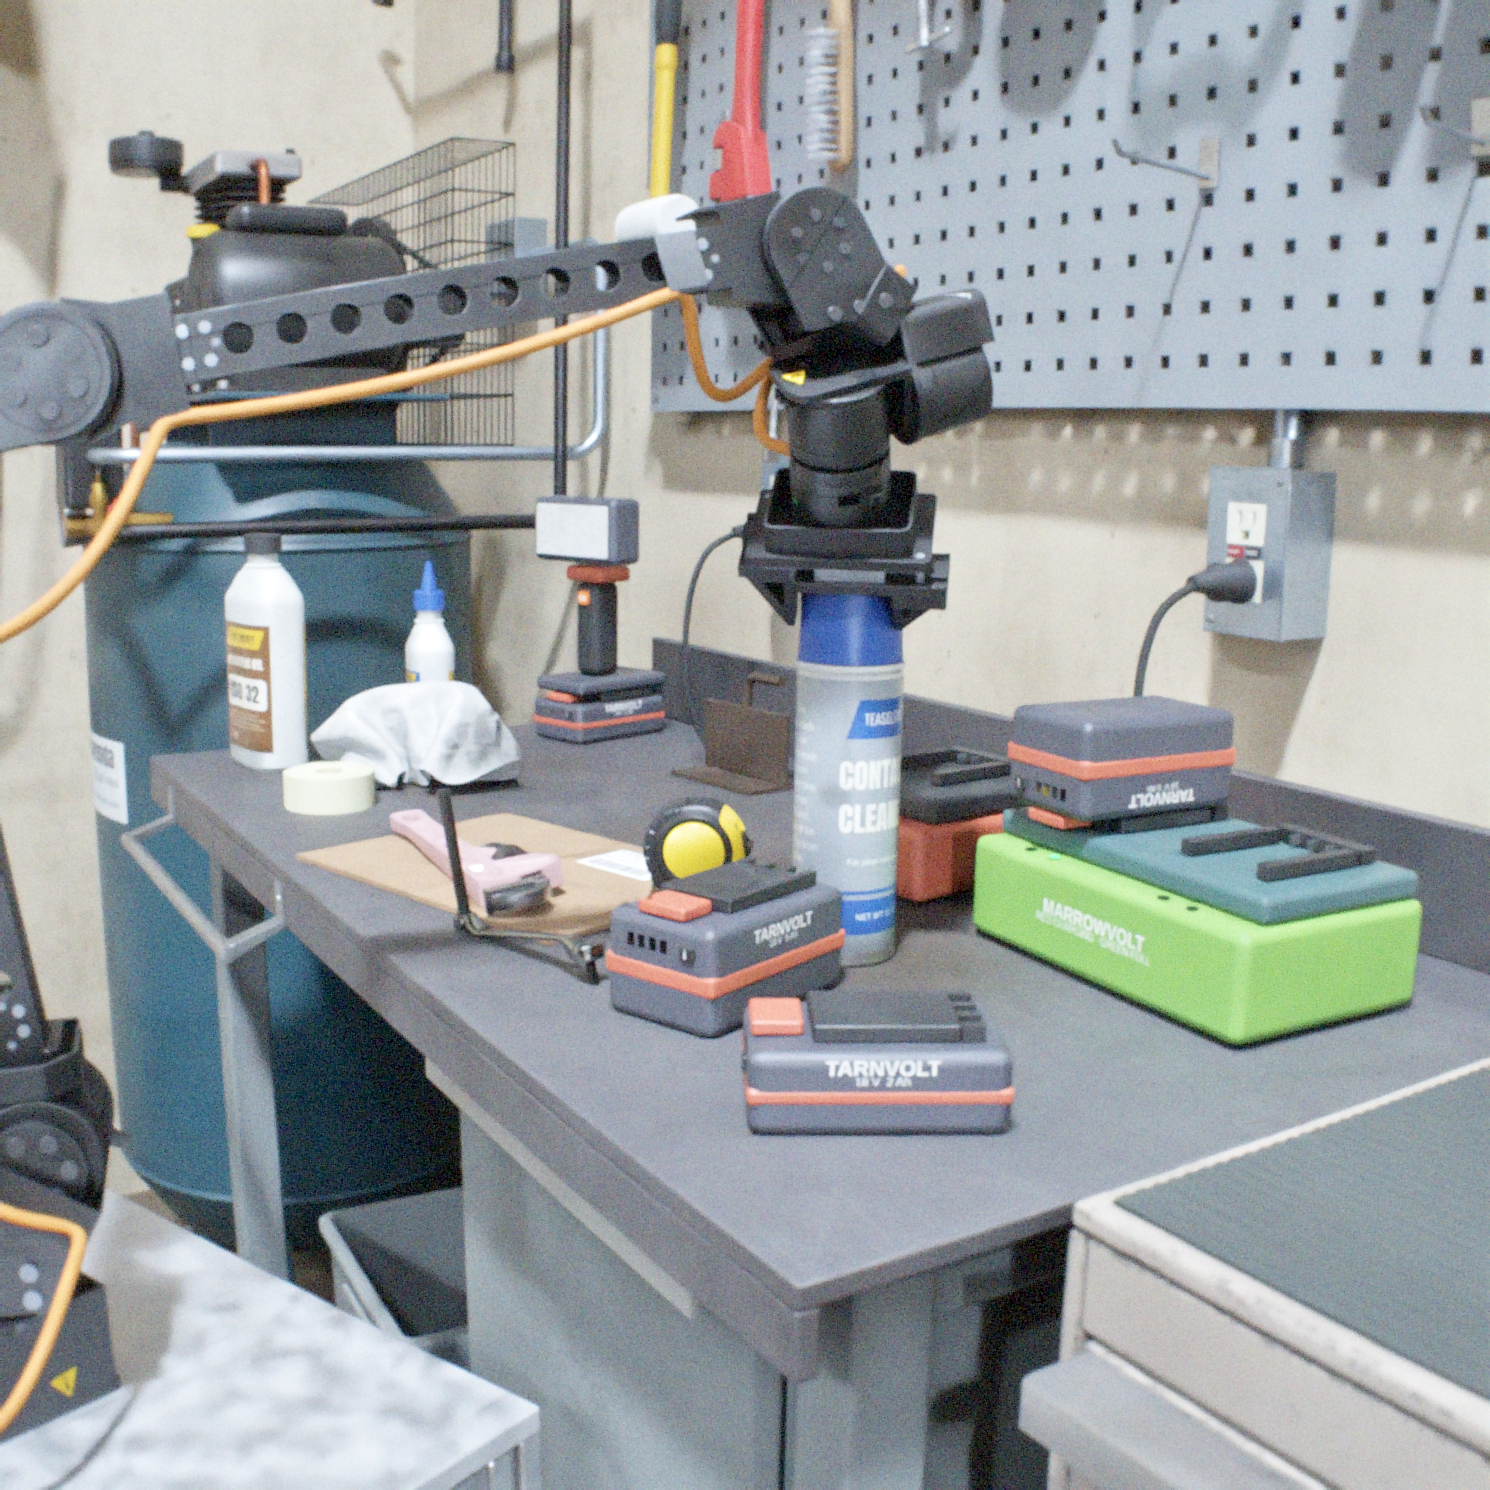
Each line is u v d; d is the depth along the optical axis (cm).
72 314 71.9
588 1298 88.9
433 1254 177.0
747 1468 75.0
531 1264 95.7
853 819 98.4
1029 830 103.6
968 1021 77.3
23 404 71.9
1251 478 110.4
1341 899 88.2
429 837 121.5
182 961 195.4
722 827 110.5
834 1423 69.4
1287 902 86.2
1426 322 97.5
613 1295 86.0
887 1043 75.9
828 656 97.1
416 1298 176.8
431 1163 211.3
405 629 197.0
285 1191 200.2
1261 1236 59.0
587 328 80.8
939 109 135.9
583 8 200.3
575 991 94.9
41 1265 79.0
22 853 240.6
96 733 199.8
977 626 145.1
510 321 80.9
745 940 88.4
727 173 154.8
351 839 129.6
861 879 99.2
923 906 113.7
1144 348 118.5
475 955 101.1
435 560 200.3
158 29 230.4
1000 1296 78.8
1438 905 102.0
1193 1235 59.3
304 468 191.2
